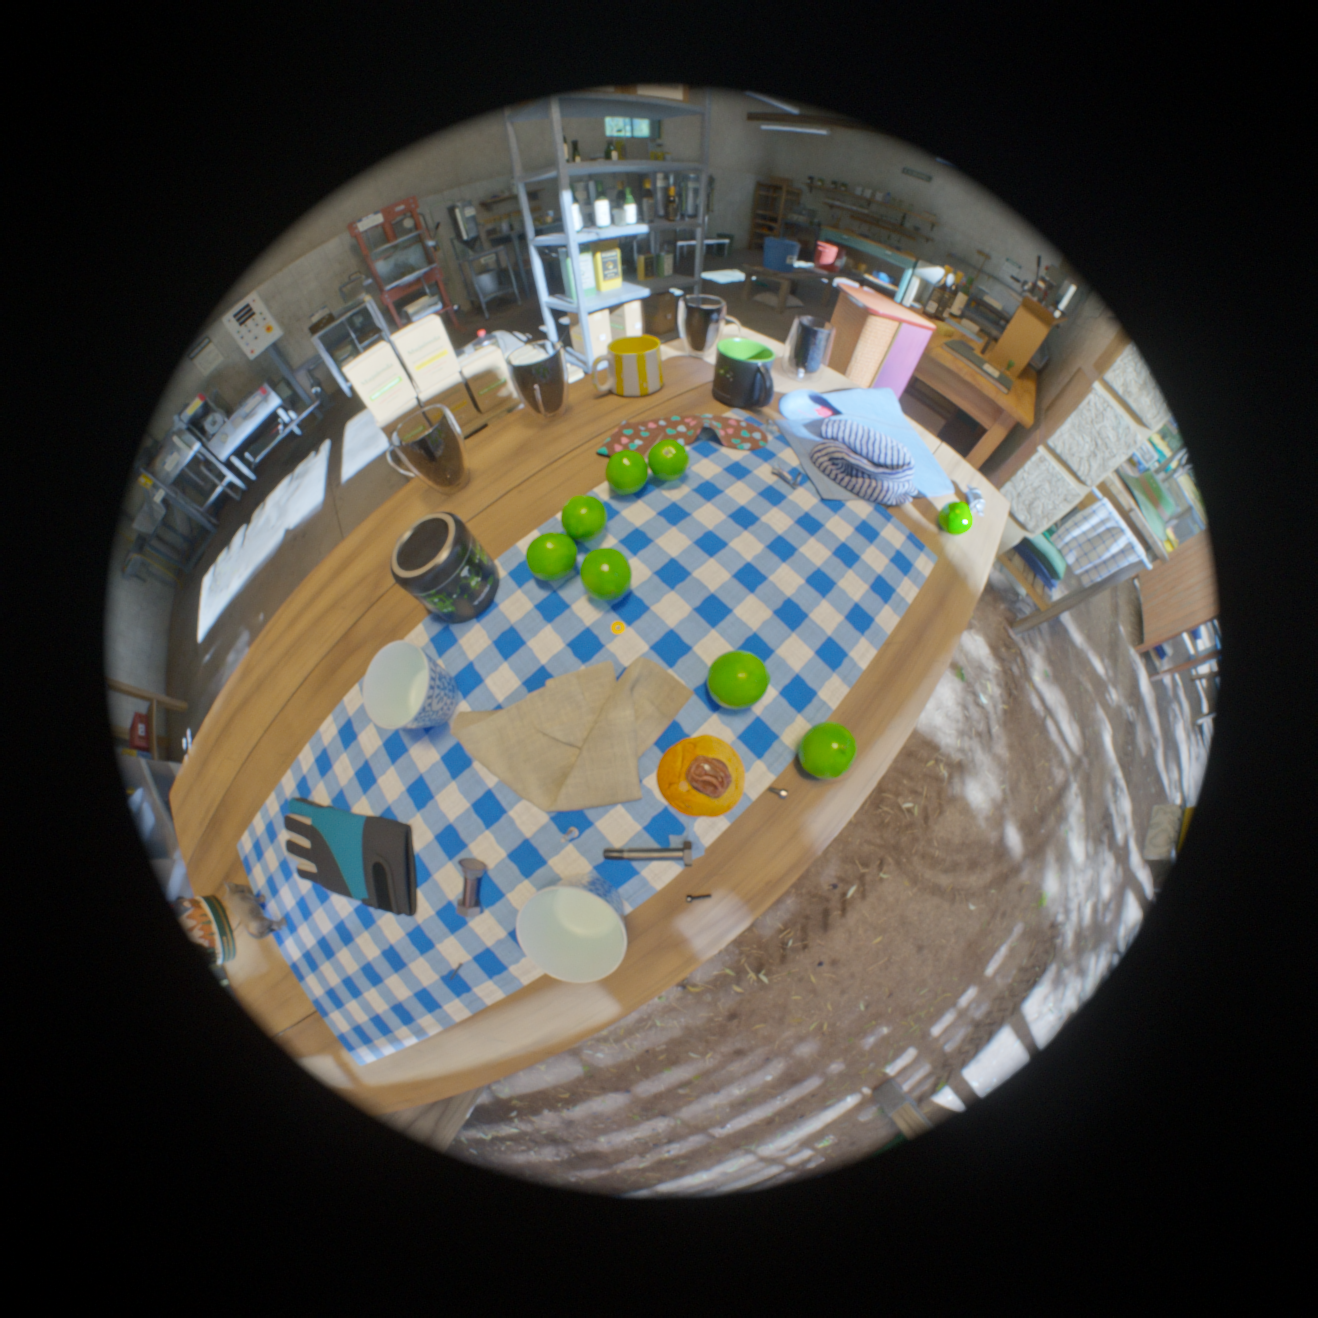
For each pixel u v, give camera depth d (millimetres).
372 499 1502
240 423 1326
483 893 249
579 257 1099
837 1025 674
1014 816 900
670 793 273
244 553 1467
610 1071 631
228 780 259
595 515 335
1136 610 1253
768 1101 545
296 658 331
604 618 344
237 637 1216
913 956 751
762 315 2291
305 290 1180
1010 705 1068
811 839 269
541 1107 527
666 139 1604
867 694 315
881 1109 434
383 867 232
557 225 2012
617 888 256
